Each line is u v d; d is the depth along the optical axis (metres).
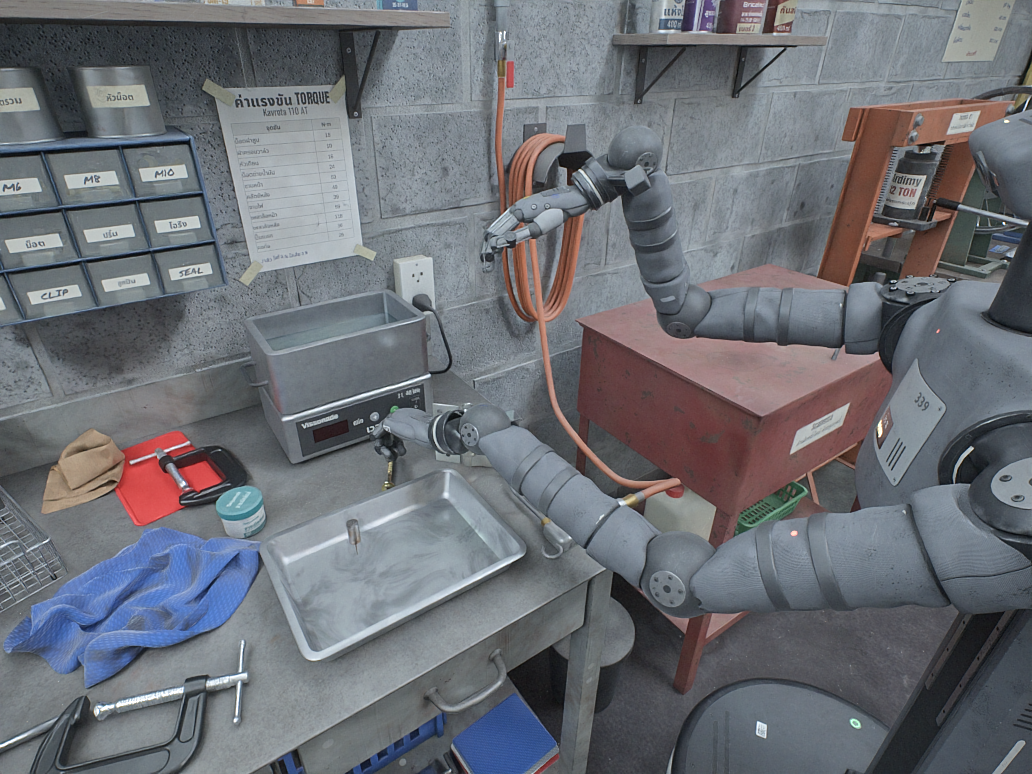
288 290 1.097
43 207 0.725
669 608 0.633
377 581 0.764
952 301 0.669
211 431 1.071
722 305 0.945
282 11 0.757
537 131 1.250
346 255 1.128
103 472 0.936
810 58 1.650
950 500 0.488
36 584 0.764
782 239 1.952
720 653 1.631
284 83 0.951
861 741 1.169
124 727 0.603
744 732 1.185
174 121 0.893
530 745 1.195
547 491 0.717
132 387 1.013
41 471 0.970
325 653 0.632
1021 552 0.443
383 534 0.839
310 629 0.699
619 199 1.469
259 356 0.927
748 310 0.909
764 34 1.404
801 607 0.561
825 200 2.001
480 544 0.822
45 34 0.774
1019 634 0.705
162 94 0.869
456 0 1.048
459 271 1.292
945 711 0.828
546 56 1.192
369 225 1.135
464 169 1.195
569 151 1.154
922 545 0.495
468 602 0.739
